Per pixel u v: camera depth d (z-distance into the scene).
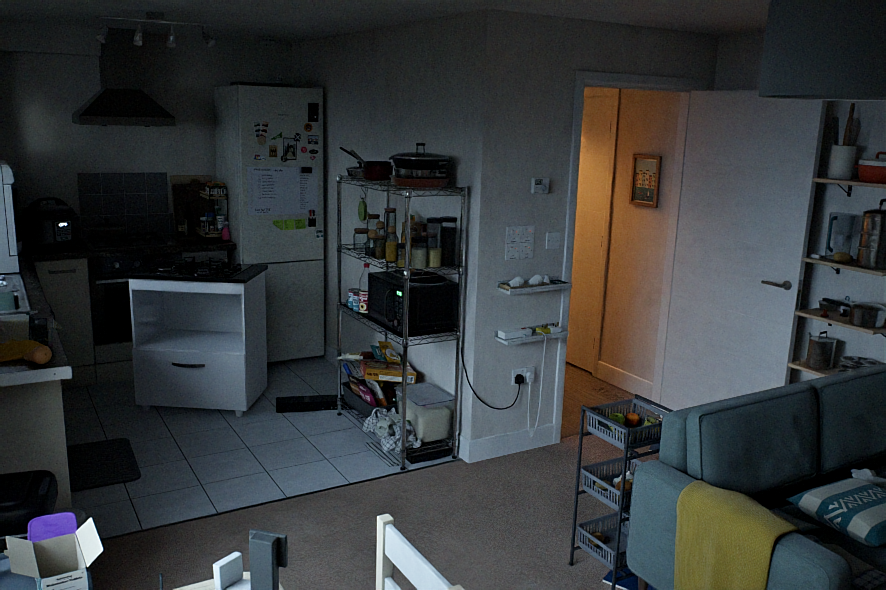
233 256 5.665
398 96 4.610
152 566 3.208
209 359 4.712
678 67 4.443
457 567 3.273
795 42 1.607
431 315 4.080
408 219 3.846
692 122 4.545
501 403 4.305
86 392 5.122
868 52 1.527
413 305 4.016
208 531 3.489
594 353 5.738
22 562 1.699
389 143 4.765
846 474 3.501
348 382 4.836
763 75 1.720
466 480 4.058
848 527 2.718
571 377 5.723
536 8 3.691
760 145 4.162
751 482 2.954
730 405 2.922
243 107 5.226
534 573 3.247
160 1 3.837
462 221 4.010
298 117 5.430
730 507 2.562
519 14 3.840
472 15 3.862
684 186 4.641
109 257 5.148
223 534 3.469
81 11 4.340
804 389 3.138
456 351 4.172
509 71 3.880
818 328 4.168
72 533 1.938
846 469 3.493
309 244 5.671
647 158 5.091
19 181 5.315
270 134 5.356
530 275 4.219
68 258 5.005
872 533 2.648
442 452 4.304
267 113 5.316
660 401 5.029
